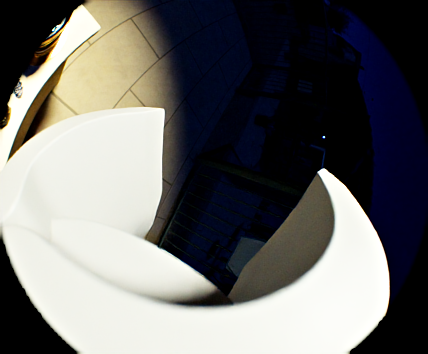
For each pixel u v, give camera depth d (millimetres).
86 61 421
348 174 3336
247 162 3003
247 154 2859
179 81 1032
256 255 72
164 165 1228
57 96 378
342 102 4706
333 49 3404
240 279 73
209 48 1117
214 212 2389
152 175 81
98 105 615
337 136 5670
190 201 1725
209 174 1898
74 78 416
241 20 1271
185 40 874
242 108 2103
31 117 234
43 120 355
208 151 1719
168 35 738
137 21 497
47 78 114
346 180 3415
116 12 342
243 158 2737
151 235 1320
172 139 1208
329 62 3494
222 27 1098
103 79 567
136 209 73
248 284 52
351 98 3316
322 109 1321
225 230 3199
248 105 2250
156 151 80
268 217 5644
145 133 59
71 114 495
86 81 487
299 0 3391
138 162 62
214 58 1234
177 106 1122
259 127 3035
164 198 1345
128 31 504
